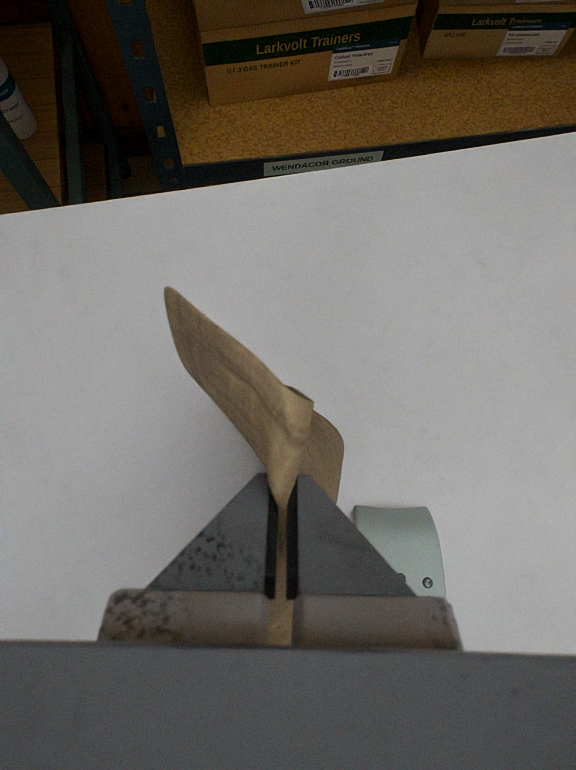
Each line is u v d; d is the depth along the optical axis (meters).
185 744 0.059
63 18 0.930
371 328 0.419
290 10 0.679
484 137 0.790
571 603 0.373
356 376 0.409
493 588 0.374
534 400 0.408
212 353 0.110
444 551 0.379
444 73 0.810
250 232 0.436
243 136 0.772
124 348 0.408
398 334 0.418
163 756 0.058
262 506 0.110
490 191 0.453
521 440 0.400
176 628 0.084
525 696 0.064
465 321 0.423
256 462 0.390
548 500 0.390
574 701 0.064
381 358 0.413
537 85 0.809
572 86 0.811
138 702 0.063
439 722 0.062
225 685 0.064
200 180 0.791
